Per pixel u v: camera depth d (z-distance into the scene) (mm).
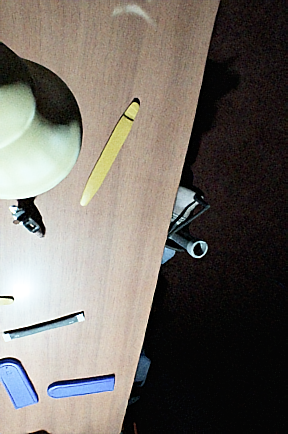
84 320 350
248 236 1794
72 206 282
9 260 287
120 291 347
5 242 278
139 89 254
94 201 287
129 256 329
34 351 348
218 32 1208
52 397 385
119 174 283
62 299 327
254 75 1346
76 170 269
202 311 1970
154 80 254
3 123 88
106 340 376
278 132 1530
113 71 241
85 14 215
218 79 1305
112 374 411
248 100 1396
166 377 2130
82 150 262
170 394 1978
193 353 2152
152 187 300
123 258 328
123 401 451
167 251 723
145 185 296
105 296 344
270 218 1785
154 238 329
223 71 1294
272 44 1305
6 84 84
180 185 557
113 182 284
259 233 1812
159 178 298
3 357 339
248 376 2618
